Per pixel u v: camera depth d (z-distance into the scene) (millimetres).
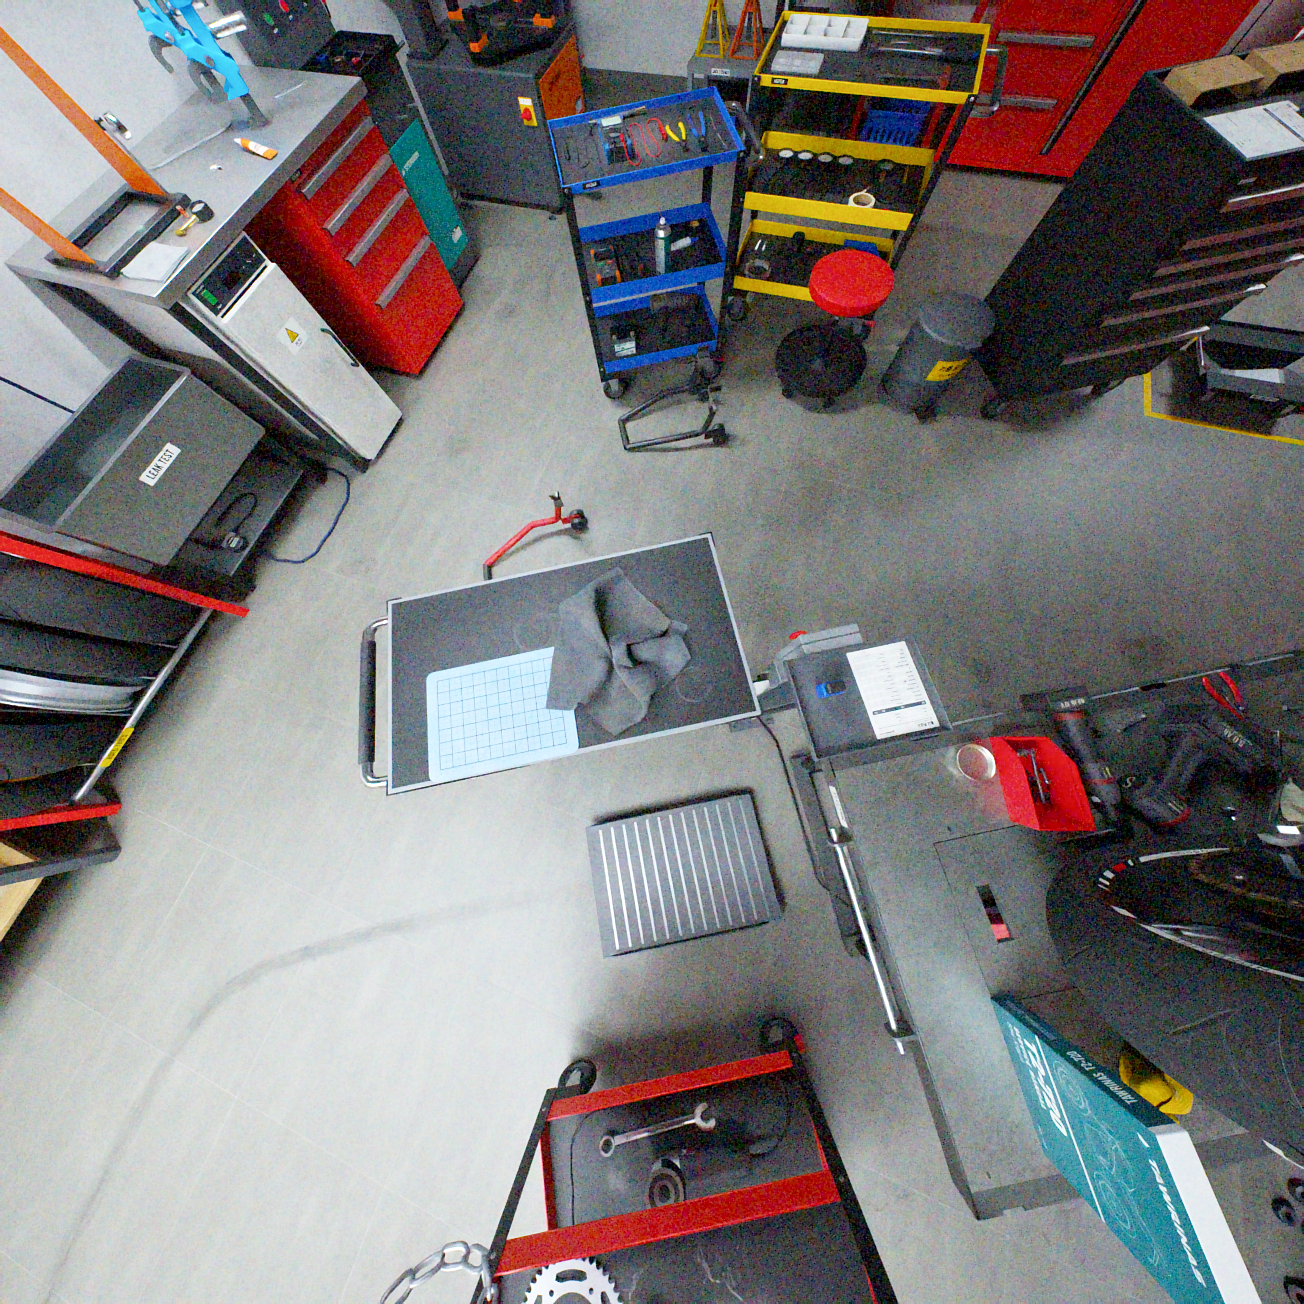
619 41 2796
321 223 1574
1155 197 1186
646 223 1690
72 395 1513
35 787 1338
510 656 817
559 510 1732
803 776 1472
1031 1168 673
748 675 780
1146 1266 528
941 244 2303
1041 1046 640
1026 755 840
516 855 1481
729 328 2205
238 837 1558
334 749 1639
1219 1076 424
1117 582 1654
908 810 844
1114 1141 542
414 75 2179
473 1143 1246
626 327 1837
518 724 775
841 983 1311
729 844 1412
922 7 2311
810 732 647
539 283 2405
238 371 1486
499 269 2465
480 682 804
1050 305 1511
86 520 1337
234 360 1441
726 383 2091
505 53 2109
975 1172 676
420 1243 1185
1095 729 854
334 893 1479
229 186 1359
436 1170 1232
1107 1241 1105
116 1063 1363
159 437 1441
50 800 1381
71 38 1305
